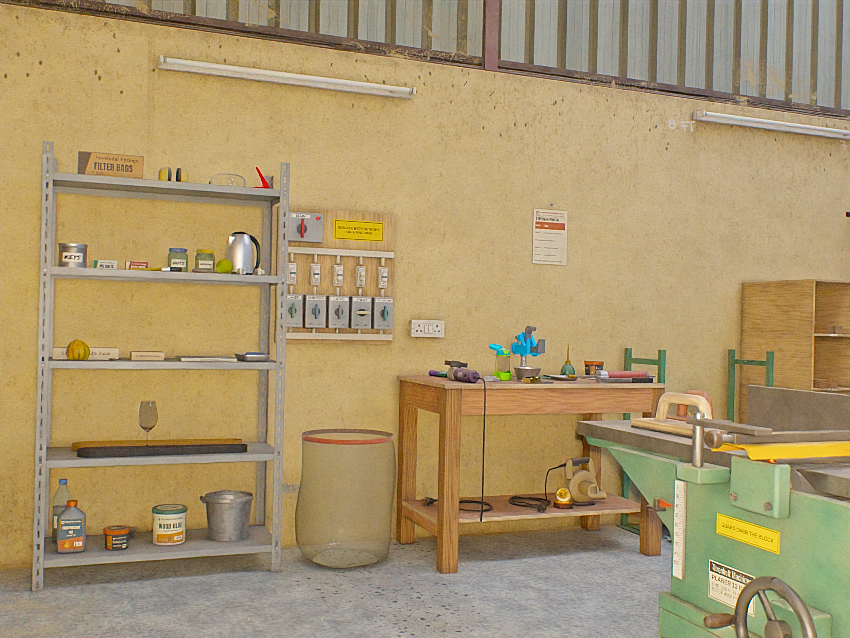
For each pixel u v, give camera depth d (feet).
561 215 15.804
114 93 13.094
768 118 17.490
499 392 13.042
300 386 14.126
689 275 16.827
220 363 12.357
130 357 12.654
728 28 17.533
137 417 13.235
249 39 13.806
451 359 15.067
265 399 13.886
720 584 5.688
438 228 14.968
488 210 15.302
